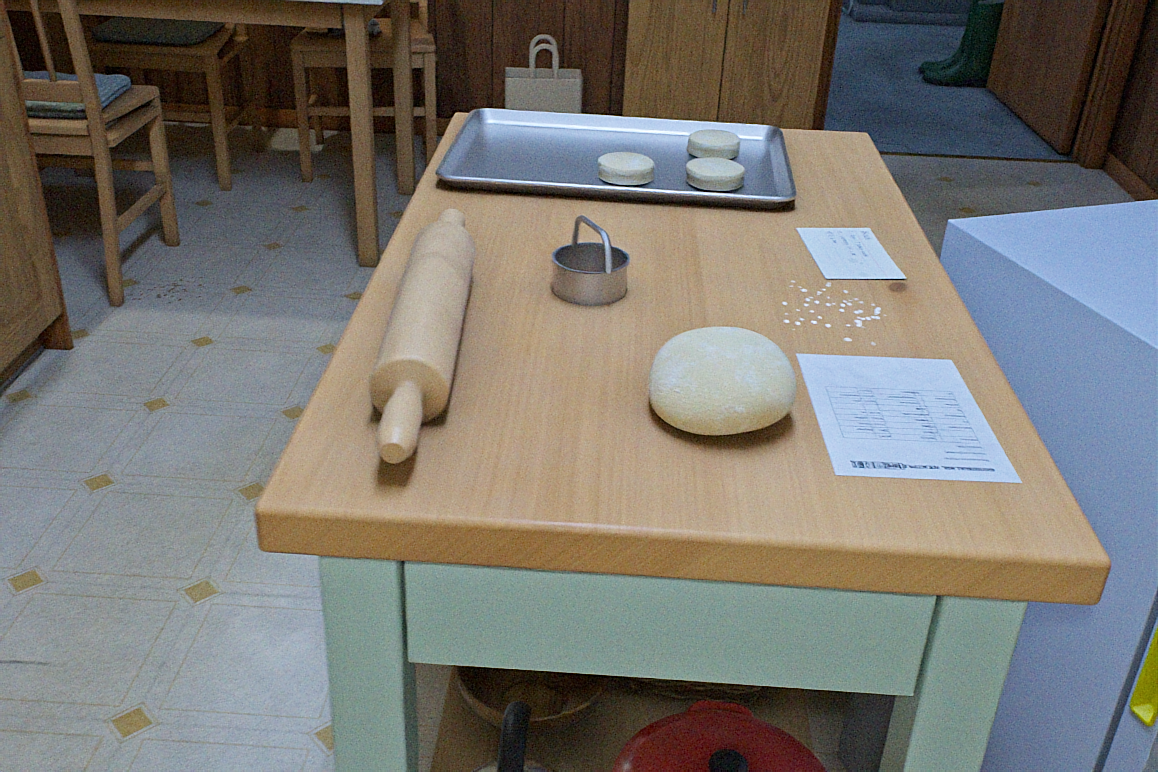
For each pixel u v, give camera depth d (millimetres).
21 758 1675
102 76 3060
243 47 3764
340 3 2897
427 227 1019
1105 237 1266
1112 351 1086
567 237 1148
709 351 820
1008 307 1218
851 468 797
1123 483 1094
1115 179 4105
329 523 736
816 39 3637
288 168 3934
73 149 2828
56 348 2748
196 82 4271
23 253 2515
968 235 1266
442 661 838
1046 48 4511
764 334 974
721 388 799
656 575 742
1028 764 1283
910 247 1156
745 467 794
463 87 4222
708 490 768
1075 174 4169
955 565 724
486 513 736
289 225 3487
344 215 3575
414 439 752
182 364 2710
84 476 2297
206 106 4300
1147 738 1107
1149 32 3944
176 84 4279
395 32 3498
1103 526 1126
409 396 784
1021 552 722
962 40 5275
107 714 1752
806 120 3763
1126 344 1069
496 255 1102
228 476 2313
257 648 1887
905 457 812
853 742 1655
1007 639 788
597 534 729
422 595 809
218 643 1894
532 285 1045
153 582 2022
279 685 1817
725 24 3630
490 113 1468
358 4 2887
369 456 789
